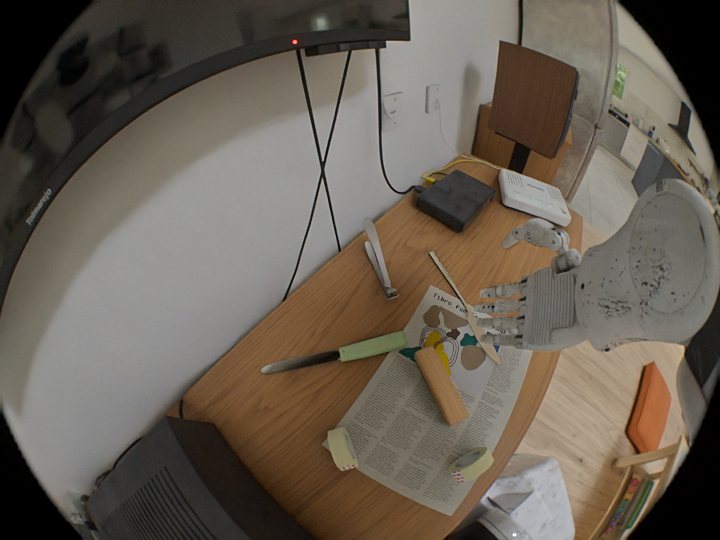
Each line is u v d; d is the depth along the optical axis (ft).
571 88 0.944
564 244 0.485
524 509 0.700
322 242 1.714
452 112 2.055
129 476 0.384
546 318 0.510
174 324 1.048
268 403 0.972
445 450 0.782
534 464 0.929
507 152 2.648
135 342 0.861
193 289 1.064
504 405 0.847
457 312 1.156
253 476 0.754
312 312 1.239
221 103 0.685
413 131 1.764
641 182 4.108
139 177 0.592
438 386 0.854
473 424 0.828
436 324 1.133
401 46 1.081
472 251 1.373
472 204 1.465
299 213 1.390
